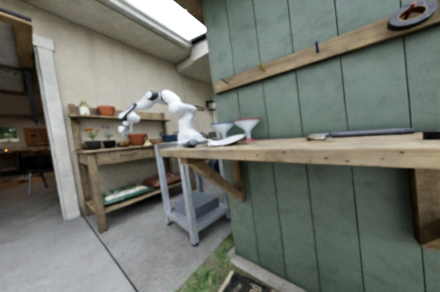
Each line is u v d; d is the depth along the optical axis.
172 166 2.277
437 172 0.347
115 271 0.770
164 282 0.689
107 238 1.047
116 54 1.786
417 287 0.413
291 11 0.524
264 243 0.697
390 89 0.402
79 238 1.072
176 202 1.130
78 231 1.163
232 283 0.628
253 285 0.603
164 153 0.473
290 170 0.588
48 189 2.466
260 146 0.318
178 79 2.518
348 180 0.479
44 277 0.767
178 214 1.089
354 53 0.438
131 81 1.899
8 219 1.468
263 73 0.591
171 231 1.070
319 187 0.531
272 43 0.576
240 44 0.659
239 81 0.661
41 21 1.323
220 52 0.729
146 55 2.093
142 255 0.864
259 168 0.670
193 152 0.385
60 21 1.421
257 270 0.715
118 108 1.754
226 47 0.705
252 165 0.690
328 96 0.486
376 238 0.454
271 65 0.568
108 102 1.678
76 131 1.387
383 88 0.410
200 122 2.862
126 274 0.749
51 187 2.581
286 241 0.631
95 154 1.133
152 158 2.034
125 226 1.182
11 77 1.687
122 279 0.721
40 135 5.011
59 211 1.563
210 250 0.862
